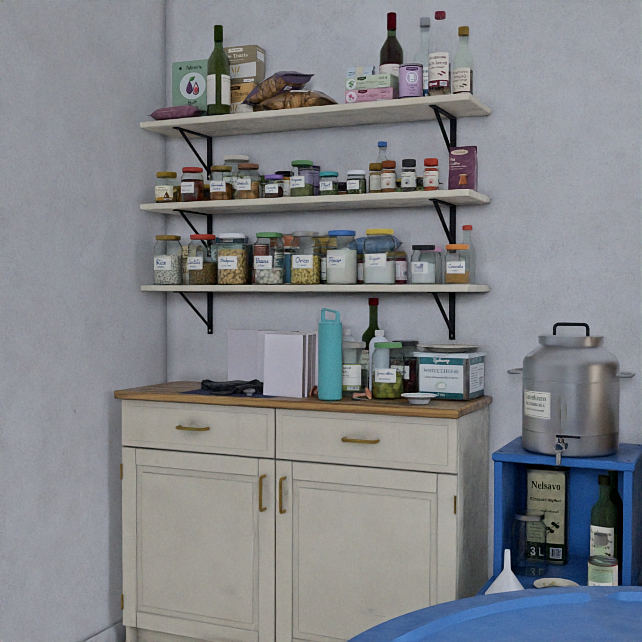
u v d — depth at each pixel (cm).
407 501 259.5
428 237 292.2
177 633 292.3
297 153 310.2
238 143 319.4
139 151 316.9
